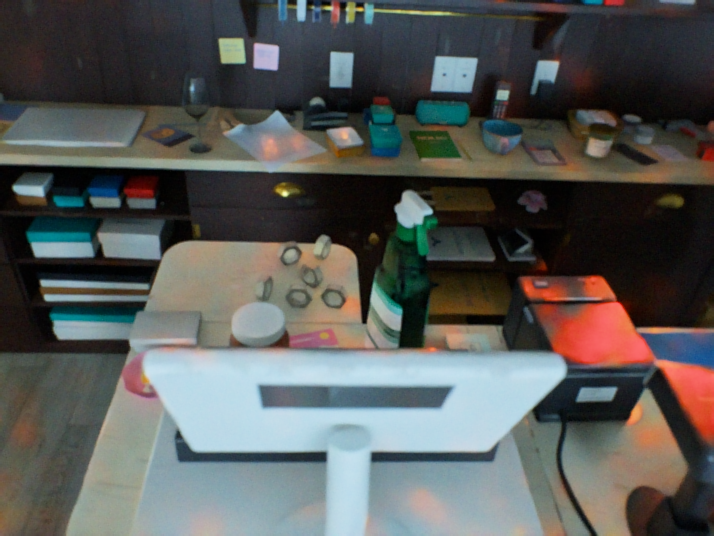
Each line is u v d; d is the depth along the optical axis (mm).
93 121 1947
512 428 852
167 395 439
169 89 2067
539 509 755
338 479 488
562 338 823
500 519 626
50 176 1983
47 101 2075
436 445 570
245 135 1954
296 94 2095
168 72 2032
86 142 1832
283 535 589
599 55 2054
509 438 708
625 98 2151
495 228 2364
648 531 724
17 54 1977
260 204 1926
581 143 2048
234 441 547
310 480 650
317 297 1055
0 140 1807
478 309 2254
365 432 529
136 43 1971
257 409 470
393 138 1855
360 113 2152
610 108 2172
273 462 665
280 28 1960
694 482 648
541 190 2233
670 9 1726
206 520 608
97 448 789
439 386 429
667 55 2064
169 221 2153
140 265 2082
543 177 1889
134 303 2188
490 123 1978
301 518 604
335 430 522
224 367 405
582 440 842
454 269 2147
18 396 2201
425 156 1881
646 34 2018
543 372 419
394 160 1874
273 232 2002
